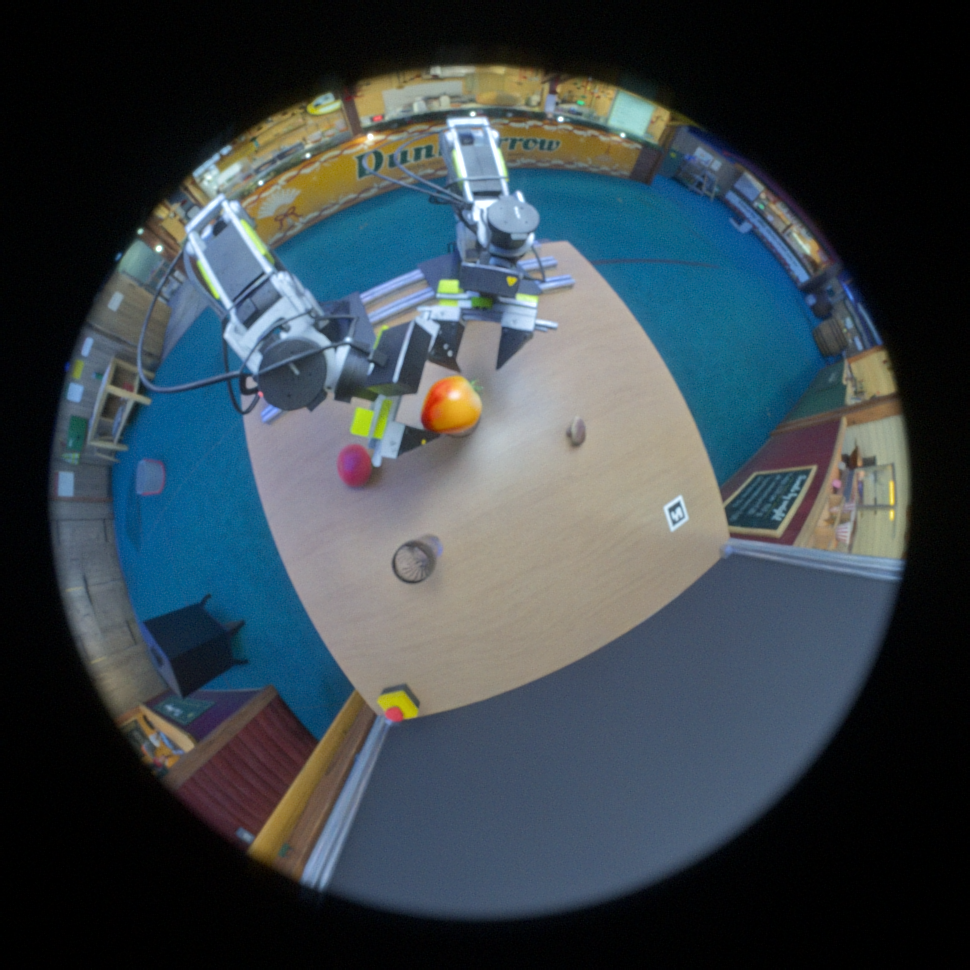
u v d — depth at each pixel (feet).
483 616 1.680
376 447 1.065
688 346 4.338
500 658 1.671
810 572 0.711
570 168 4.478
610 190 4.558
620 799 0.456
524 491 1.703
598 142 2.591
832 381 2.605
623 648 1.518
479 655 1.672
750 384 4.340
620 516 1.702
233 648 4.085
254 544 4.173
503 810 0.618
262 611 4.133
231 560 4.156
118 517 4.100
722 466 4.265
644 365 1.735
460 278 0.762
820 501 1.372
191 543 4.150
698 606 1.403
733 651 0.844
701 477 1.714
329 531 1.689
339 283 4.334
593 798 0.530
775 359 4.400
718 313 4.397
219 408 4.246
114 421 2.949
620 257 4.401
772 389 4.355
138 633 3.567
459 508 1.699
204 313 4.345
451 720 1.506
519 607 1.683
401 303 1.652
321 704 4.079
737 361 4.354
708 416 4.293
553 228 4.414
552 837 0.372
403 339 0.679
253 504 4.195
